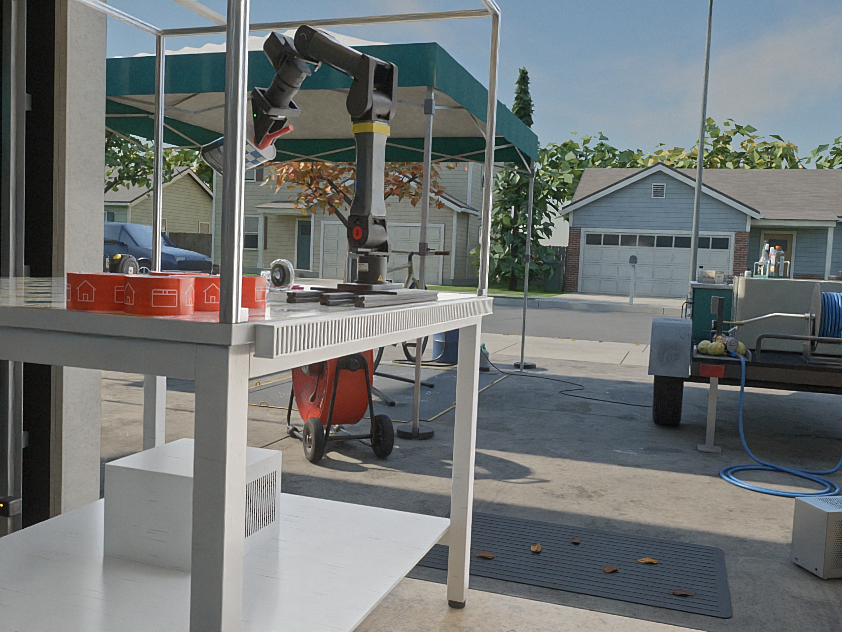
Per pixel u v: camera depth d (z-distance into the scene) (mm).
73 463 2654
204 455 1008
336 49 1638
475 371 2163
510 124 5964
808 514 2586
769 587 2451
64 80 2483
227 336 976
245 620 1572
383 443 3766
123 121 6368
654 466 3905
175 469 1833
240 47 952
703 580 2474
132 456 1931
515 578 2425
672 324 4707
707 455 4190
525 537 2790
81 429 2680
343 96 6786
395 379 5927
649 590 2377
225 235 970
